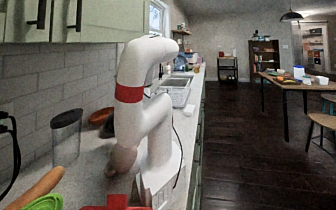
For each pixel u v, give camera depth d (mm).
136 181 330
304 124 1643
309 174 1018
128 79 223
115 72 774
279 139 1398
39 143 407
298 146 1298
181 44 1934
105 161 392
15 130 304
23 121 372
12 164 346
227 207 821
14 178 298
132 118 225
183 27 2364
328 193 884
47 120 430
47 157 404
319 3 2820
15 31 198
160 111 306
